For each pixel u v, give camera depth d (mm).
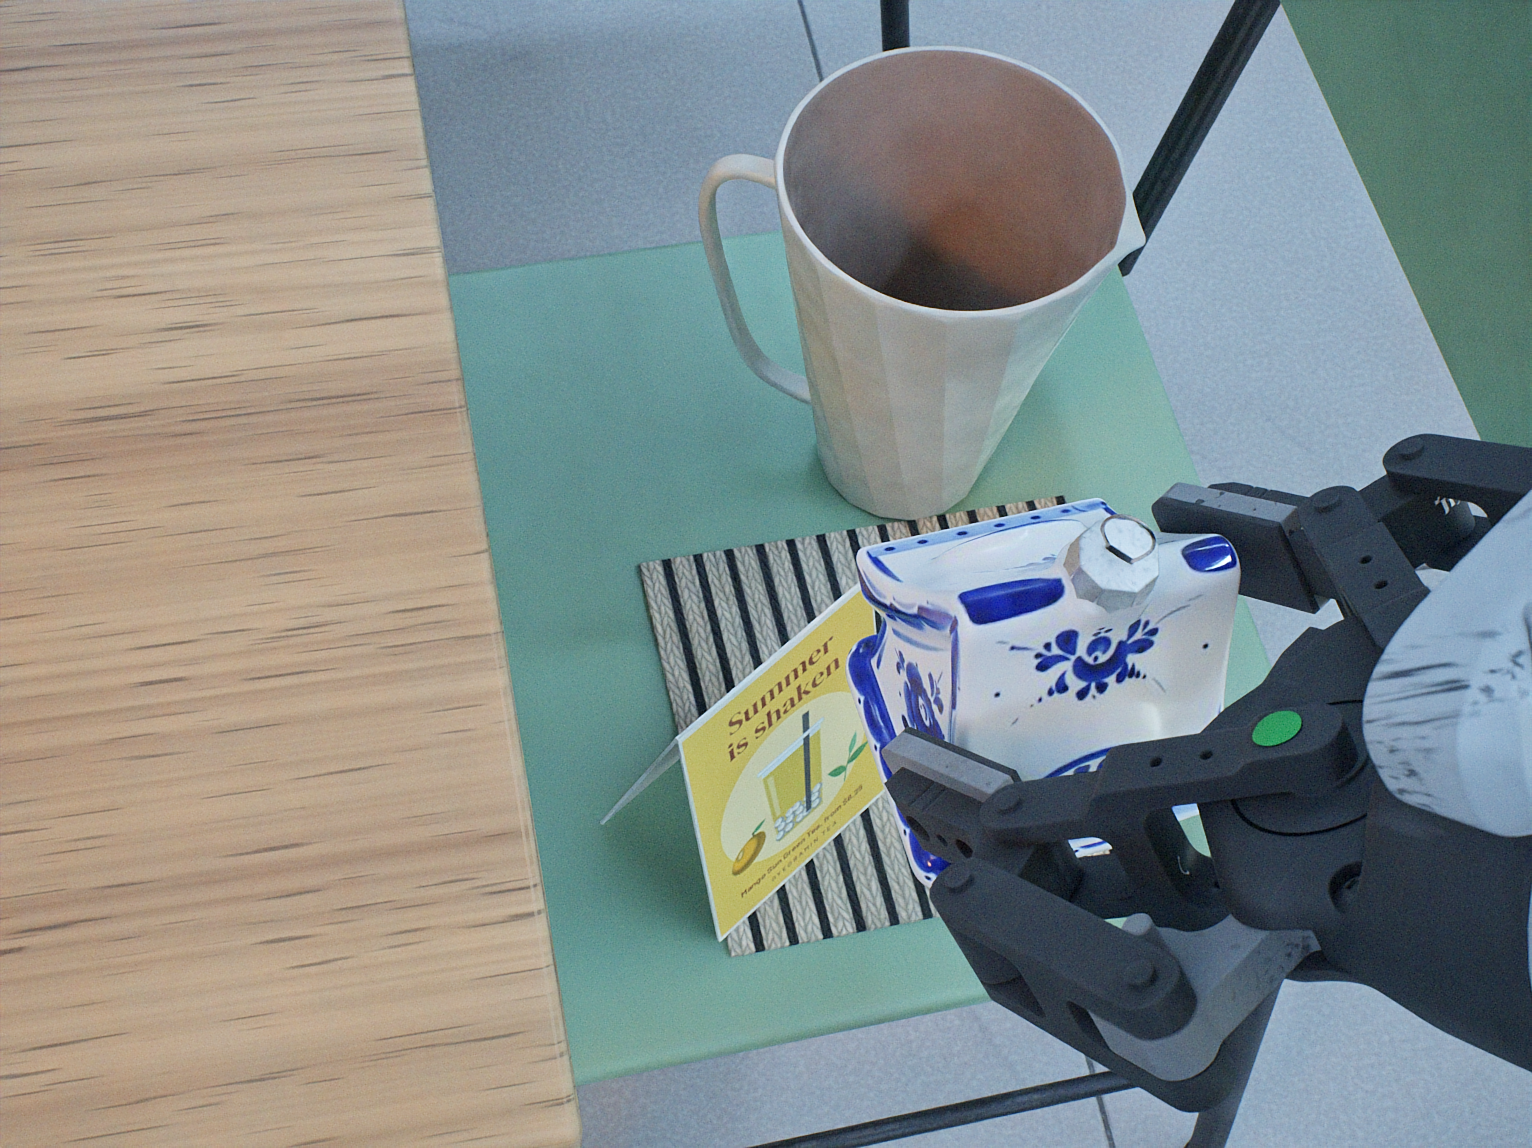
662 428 1003
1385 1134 1336
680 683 937
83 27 723
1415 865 309
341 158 706
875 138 899
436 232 695
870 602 457
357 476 647
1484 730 252
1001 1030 1348
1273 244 1674
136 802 591
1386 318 1648
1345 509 405
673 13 1738
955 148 909
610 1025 863
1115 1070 350
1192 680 430
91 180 693
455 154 1649
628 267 1047
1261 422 1591
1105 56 1755
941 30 1754
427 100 1673
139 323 668
